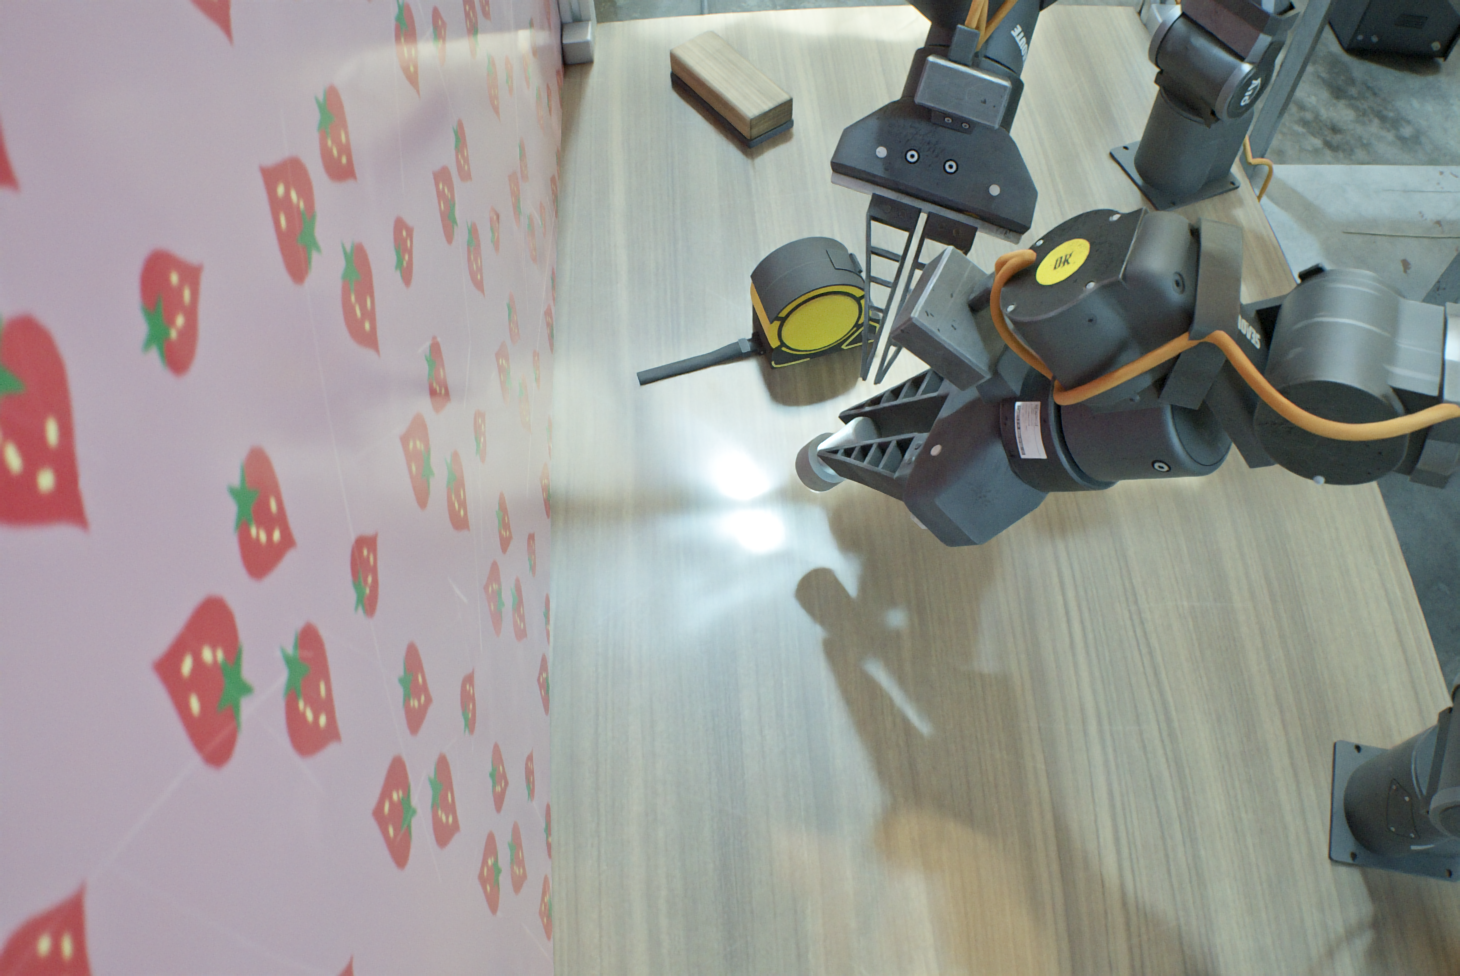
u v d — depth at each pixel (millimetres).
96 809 160
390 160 371
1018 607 656
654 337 768
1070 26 943
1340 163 2037
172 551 199
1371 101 2142
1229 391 353
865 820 594
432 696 382
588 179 851
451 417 447
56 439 160
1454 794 452
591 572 678
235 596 227
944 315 416
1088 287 348
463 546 452
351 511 311
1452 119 2117
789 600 664
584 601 668
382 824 310
